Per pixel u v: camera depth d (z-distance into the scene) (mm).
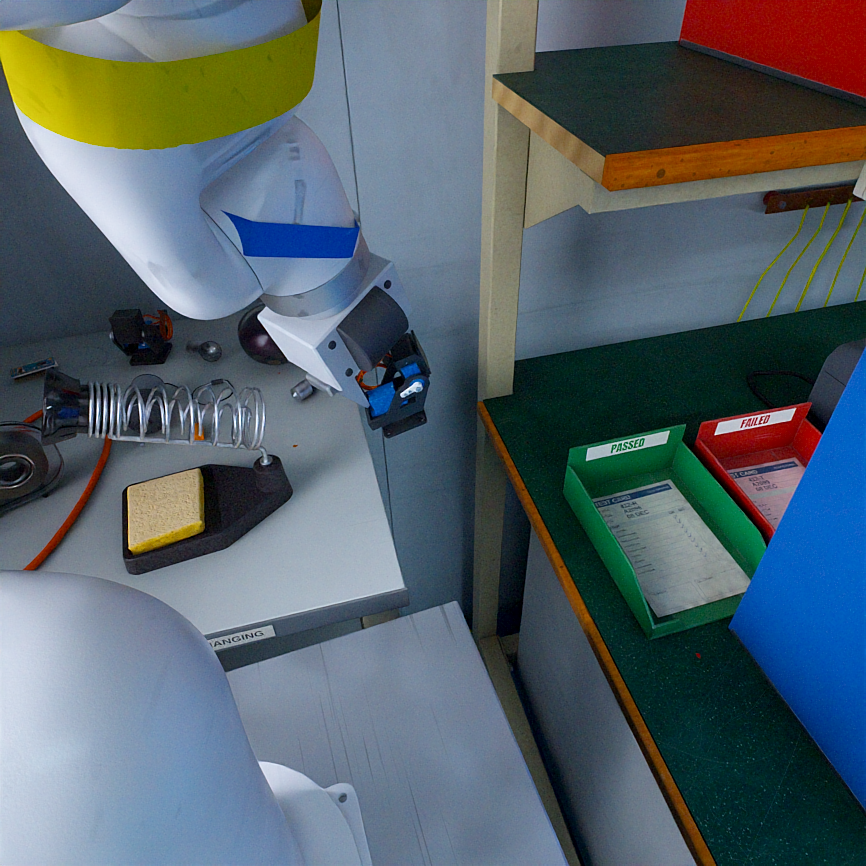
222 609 465
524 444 769
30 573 156
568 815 1037
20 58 214
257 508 520
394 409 504
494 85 588
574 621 835
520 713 1106
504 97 569
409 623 450
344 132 700
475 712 402
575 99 517
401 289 448
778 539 489
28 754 121
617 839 827
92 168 243
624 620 586
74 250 704
